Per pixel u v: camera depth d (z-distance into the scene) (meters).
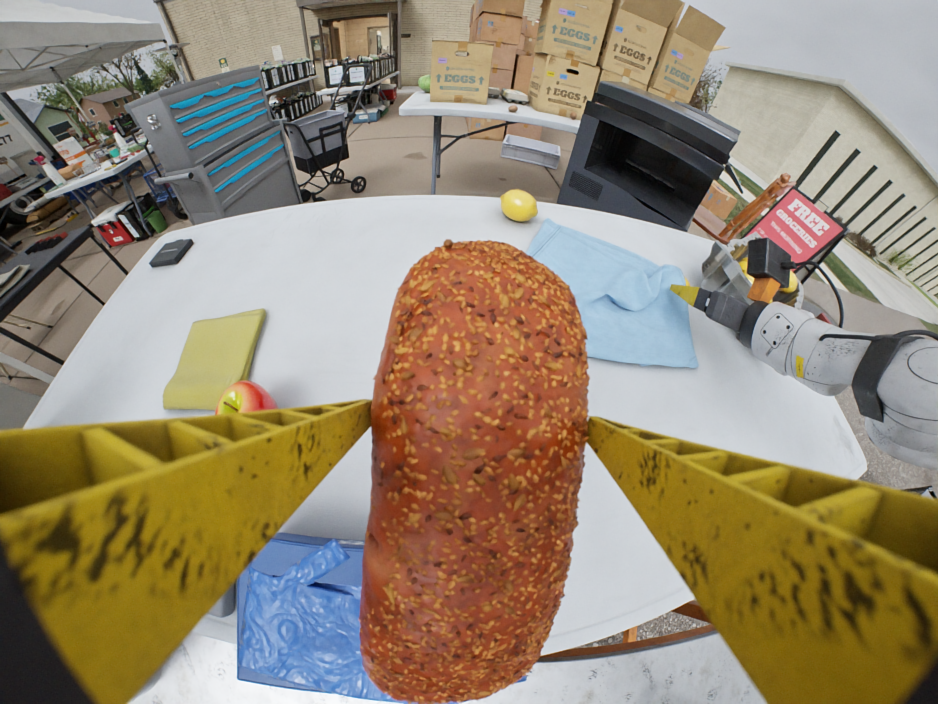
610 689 0.196
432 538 0.071
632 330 0.394
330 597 0.146
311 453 0.059
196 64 3.816
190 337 0.310
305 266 0.421
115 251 1.504
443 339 0.085
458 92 1.230
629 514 0.257
